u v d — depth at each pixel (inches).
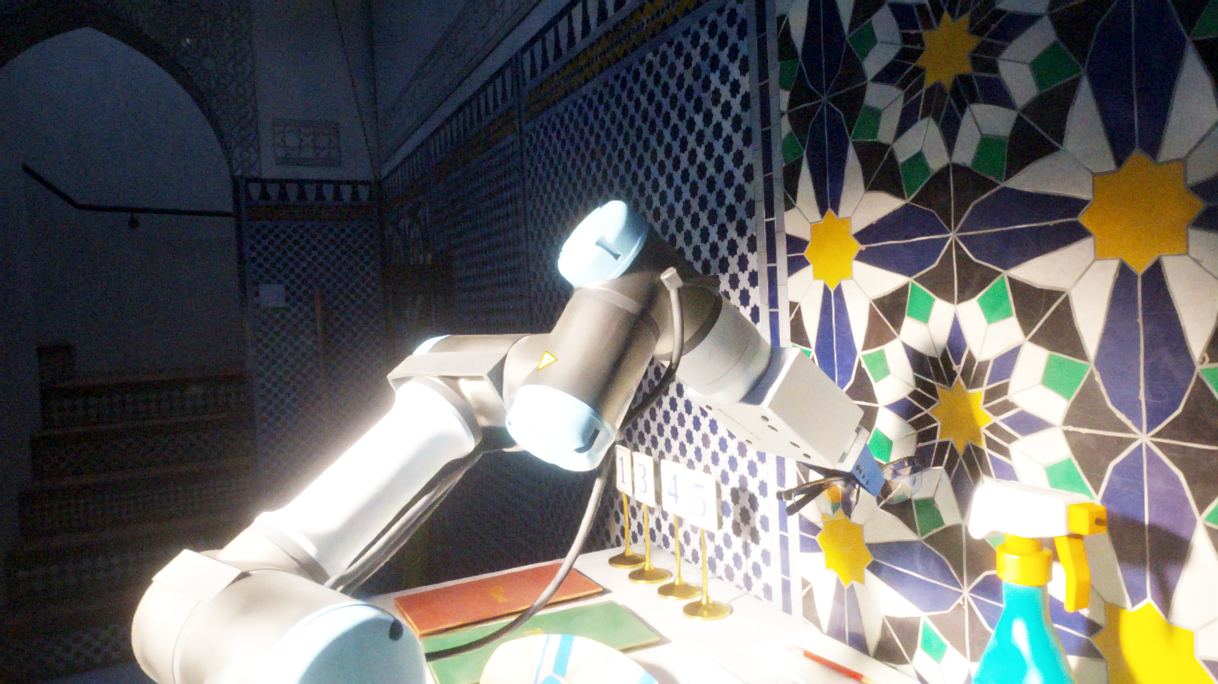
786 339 34.24
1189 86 19.50
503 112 65.83
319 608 13.85
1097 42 21.45
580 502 56.20
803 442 21.67
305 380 113.64
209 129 188.30
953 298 26.23
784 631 33.53
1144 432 20.99
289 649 12.98
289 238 112.51
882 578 29.97
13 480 125.43
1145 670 21.36
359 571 16.92
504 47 64.94
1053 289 23.04
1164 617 20.83
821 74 31.23
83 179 177.48
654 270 19.73
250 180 110.23
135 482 134.42
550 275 58.63
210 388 159.14
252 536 17.32
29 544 124.33
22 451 131.86
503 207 67.38
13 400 128.63
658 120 42.93
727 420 24.01
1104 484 22.05
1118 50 20.97
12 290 132.67
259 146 110.79
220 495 140.23
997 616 25.47
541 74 57.72
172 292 185.33
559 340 18.83
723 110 37.39
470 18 72.43
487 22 68.10
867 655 30.97
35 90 173.46
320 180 114.23
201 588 15.75
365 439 19.62
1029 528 19.96
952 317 26.32
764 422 22.05
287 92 112.29
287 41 112.21
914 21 26.96
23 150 172.64
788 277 33.85
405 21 96.83
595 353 18.43
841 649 30.94
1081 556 19.17
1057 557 23.46
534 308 62.13
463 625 35.55
